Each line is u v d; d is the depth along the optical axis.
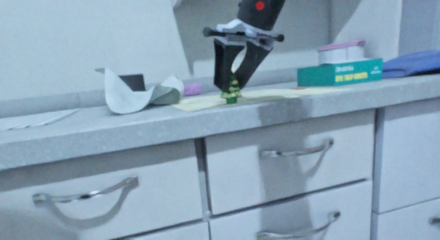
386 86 0.454
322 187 0.489
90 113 0.623
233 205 0.447
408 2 1.736
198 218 0.457
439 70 0.565
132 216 0.405
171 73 0.995
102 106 0.890
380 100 0.456
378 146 0.518
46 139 0.332
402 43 1.809
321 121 0.460
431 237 0.598
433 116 0.526
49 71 0.889
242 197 0.449
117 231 0.404
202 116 0.379
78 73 0.913
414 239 0.585
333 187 0.513
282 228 0.484
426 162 0.547
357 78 0.583
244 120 0.397
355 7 0.987
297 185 0.474
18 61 0.861
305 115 0.423
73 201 0.344
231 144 0.424
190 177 0.417
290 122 0.444
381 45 0.915
